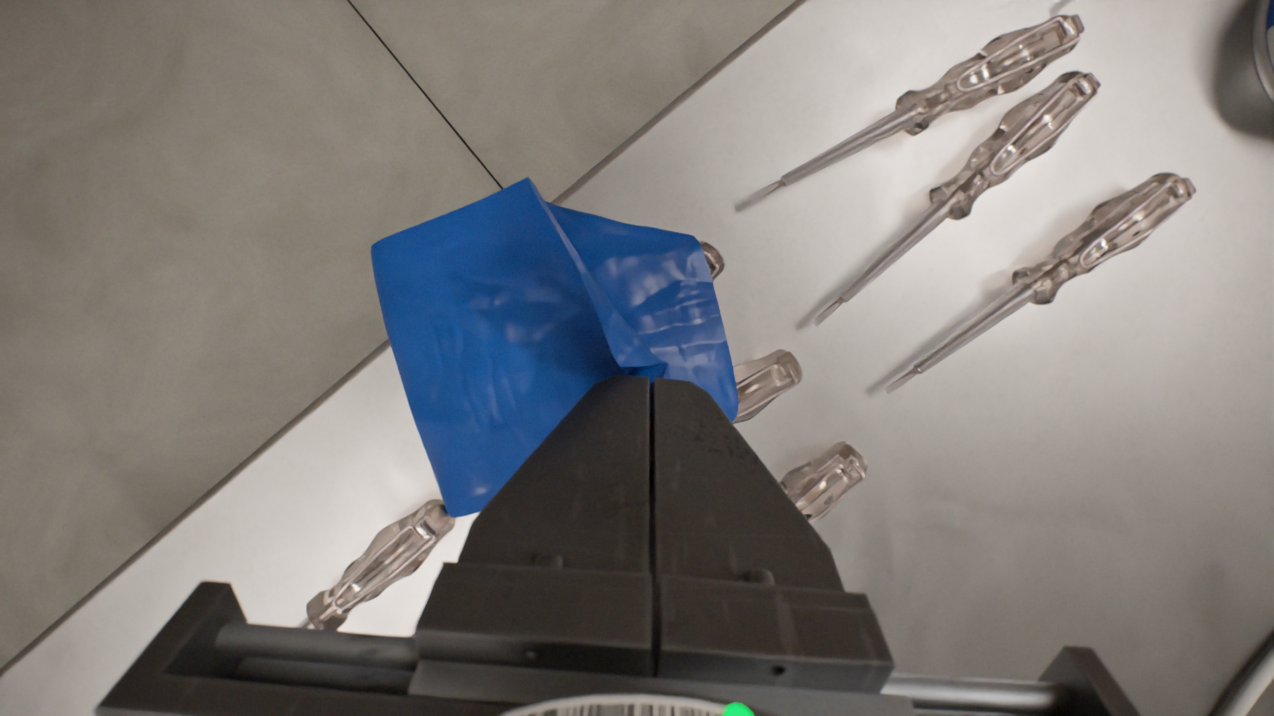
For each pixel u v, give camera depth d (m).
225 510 0.232
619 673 0.080
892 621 0.237
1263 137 0.225
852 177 0.225
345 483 0.232
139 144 1.059
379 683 0.090
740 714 0.062
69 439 1.096
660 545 0.101
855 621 0.083
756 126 0.223
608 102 1.060
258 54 1.049
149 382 1.089
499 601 0.081
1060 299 0.229
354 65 1.052
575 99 1.059
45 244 1.070
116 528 1.108
